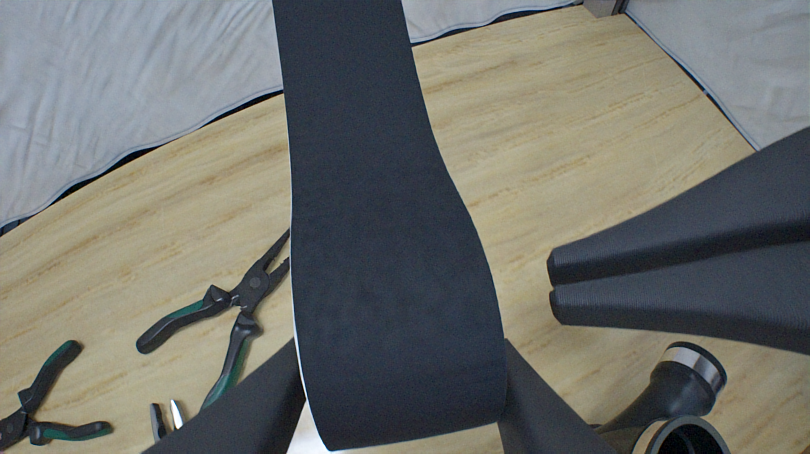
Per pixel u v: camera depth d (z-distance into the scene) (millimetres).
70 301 383
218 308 360
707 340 325
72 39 303
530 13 1597
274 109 478
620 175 418
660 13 490
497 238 393
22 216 431
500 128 451
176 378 347
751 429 282
